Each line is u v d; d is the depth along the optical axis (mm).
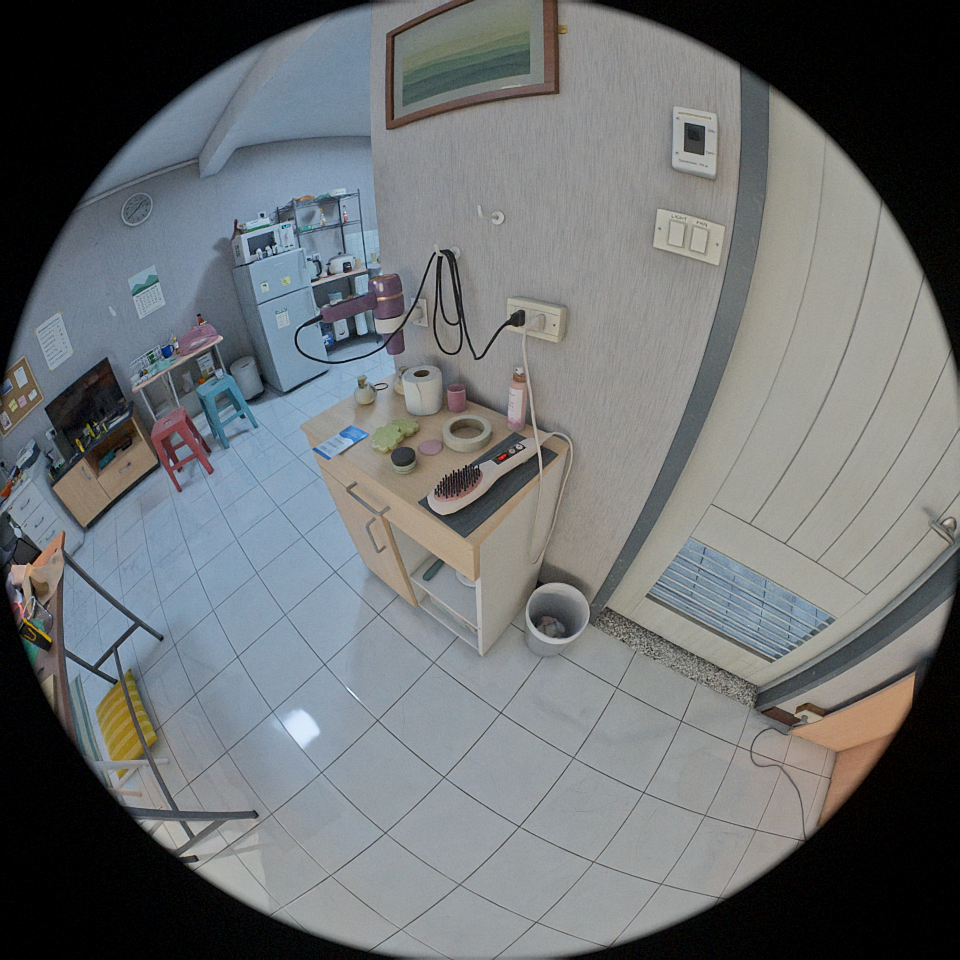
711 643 937
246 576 1301
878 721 323
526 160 436
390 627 1182
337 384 2626
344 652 1094
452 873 511
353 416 861
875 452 345
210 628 1082
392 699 977
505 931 318
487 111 388
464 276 693
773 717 739
